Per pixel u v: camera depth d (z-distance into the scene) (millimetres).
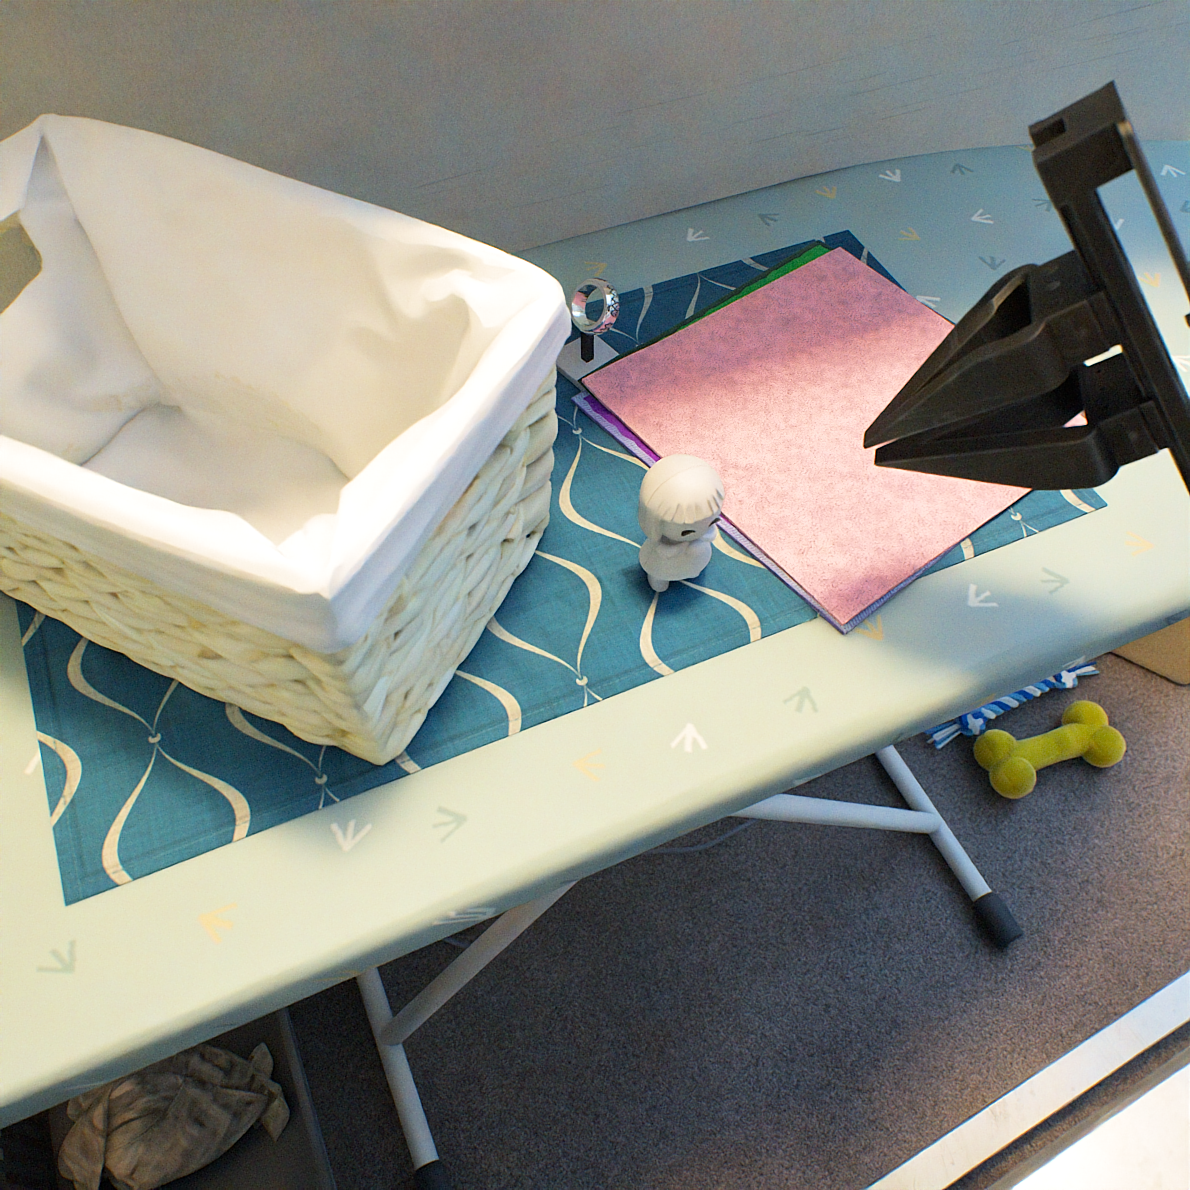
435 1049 1154
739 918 1243
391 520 301
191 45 474
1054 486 349
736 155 651
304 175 544
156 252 423
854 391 527
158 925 374
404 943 385
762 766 415
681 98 603
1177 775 1359
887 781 1348
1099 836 1309
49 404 438
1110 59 723
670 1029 1170
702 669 439
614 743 418
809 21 599
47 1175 1060
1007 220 621
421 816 399
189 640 377
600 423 515
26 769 408
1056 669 463
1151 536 484
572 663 438
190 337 436
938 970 1211
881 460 383
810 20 599
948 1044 1165
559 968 1206
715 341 546
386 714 382
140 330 442
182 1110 1052
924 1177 967
